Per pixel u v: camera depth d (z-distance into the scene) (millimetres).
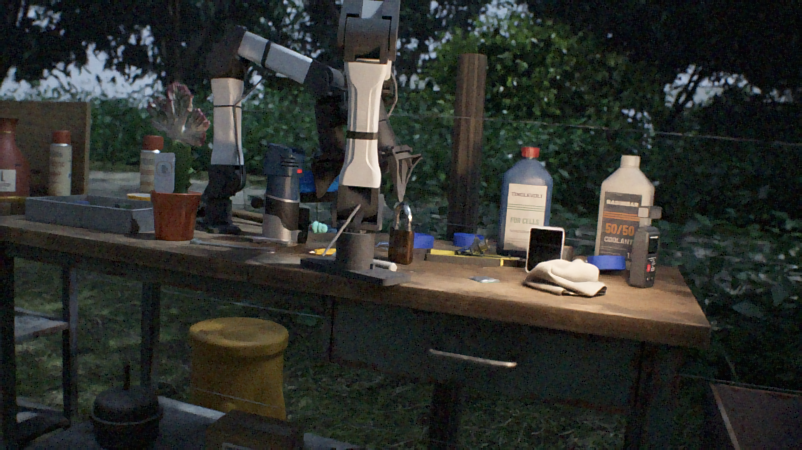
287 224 1336
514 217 1384
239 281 1166
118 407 1541
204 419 1798
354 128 1029
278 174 1320
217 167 1484
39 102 2034
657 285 1174
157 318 1903
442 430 1793
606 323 916
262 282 1103
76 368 2043
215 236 1393
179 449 1601
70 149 1942
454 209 1746
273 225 1332
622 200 1339
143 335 1892
